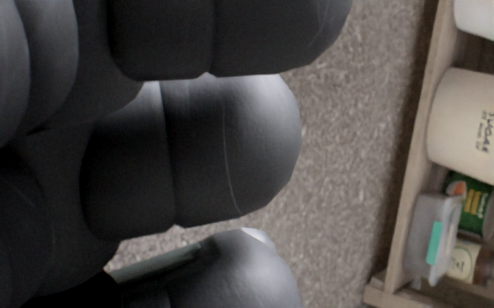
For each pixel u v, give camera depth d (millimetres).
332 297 2589
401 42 2660
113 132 83
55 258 85
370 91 2513
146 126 84
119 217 85
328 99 2269
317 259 2430
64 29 67
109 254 89
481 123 2703
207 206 88
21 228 77
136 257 1655
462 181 3032
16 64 64
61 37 67
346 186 2507
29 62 65
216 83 87
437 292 3241
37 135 79
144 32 72
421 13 2763
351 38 2325
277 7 75
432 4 2837
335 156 2393
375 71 2523
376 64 2518
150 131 84
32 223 78
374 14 2430
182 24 73
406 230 2790
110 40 73
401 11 2607
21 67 64
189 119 85
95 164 83
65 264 85
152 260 96
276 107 89
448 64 2821
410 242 2853
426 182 2873
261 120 88
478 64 3134
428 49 2894
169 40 73
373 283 2815
